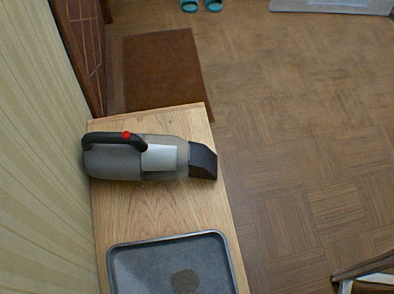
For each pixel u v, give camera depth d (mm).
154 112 850
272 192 1346
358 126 1510
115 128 825
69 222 546
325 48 1754
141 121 836
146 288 641
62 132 602
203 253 681
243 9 1885
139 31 1773
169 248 684
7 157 346
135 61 1656
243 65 1666
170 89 1573
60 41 655
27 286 321
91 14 1286
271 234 1261
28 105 438
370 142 1469
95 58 1293
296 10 1872
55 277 415
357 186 1361
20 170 379
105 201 734
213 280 653
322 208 1313
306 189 1354
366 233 1258
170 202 738
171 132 823
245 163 1406
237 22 1824
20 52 420
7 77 369
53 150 530
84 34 1091
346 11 1898
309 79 1637
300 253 1224
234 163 1406
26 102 431
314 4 1831
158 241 673
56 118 574
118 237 696
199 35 1763
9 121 365
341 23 1874
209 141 813
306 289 1153
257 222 1285
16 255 316
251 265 1202
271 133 1479
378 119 1535
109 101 1539
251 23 1824
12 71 387
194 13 1853
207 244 690
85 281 554
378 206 1315
